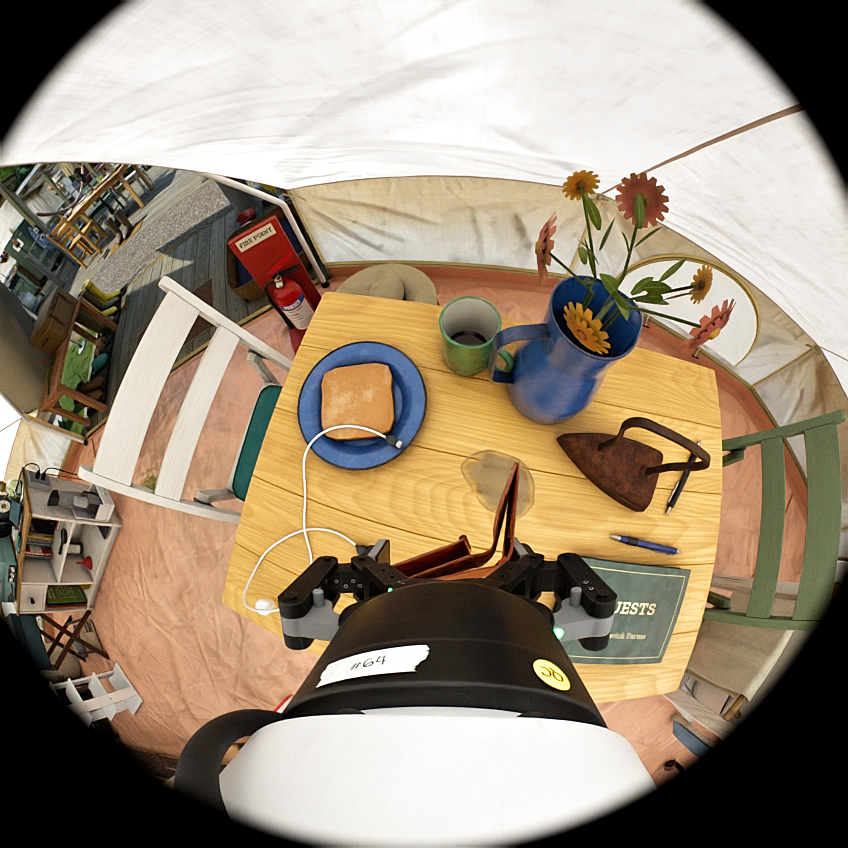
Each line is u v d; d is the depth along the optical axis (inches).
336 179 35.37
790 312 19.12
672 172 14.00
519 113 11.39
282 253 40.72
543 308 50.67
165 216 93.31
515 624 2.06
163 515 43.08
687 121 6.92
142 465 47.65
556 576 4.88
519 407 16.05
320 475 16.56
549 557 13.32
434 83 8.97
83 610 32.72
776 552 8.78
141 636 31.97
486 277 52.78
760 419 34.07
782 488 10.34
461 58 6.89
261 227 35.25
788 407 26.86
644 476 12.58
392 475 16.15
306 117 12.00
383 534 14.92
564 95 8.50
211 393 20.64
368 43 5.99
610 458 13.44
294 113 11.24
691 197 15.28
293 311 44.80
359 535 15.02
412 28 5.23
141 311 67.89
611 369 16.88
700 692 14.50
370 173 32.73
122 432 14.43
